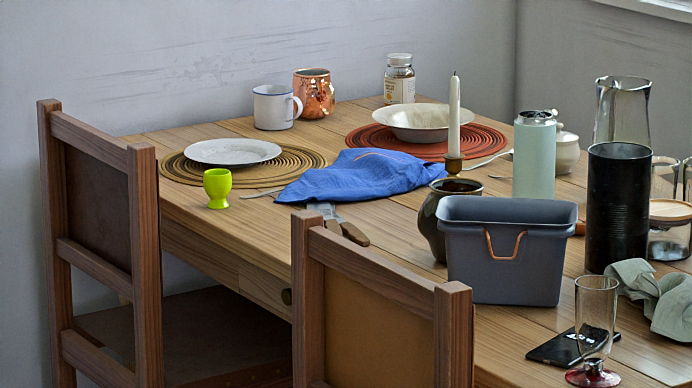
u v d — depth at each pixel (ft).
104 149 10.277
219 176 10.235
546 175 10.232
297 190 10.538
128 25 11.850
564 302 8.788
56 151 10.984
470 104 13.620
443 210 8.796
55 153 10.983
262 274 10.123
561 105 13.360
